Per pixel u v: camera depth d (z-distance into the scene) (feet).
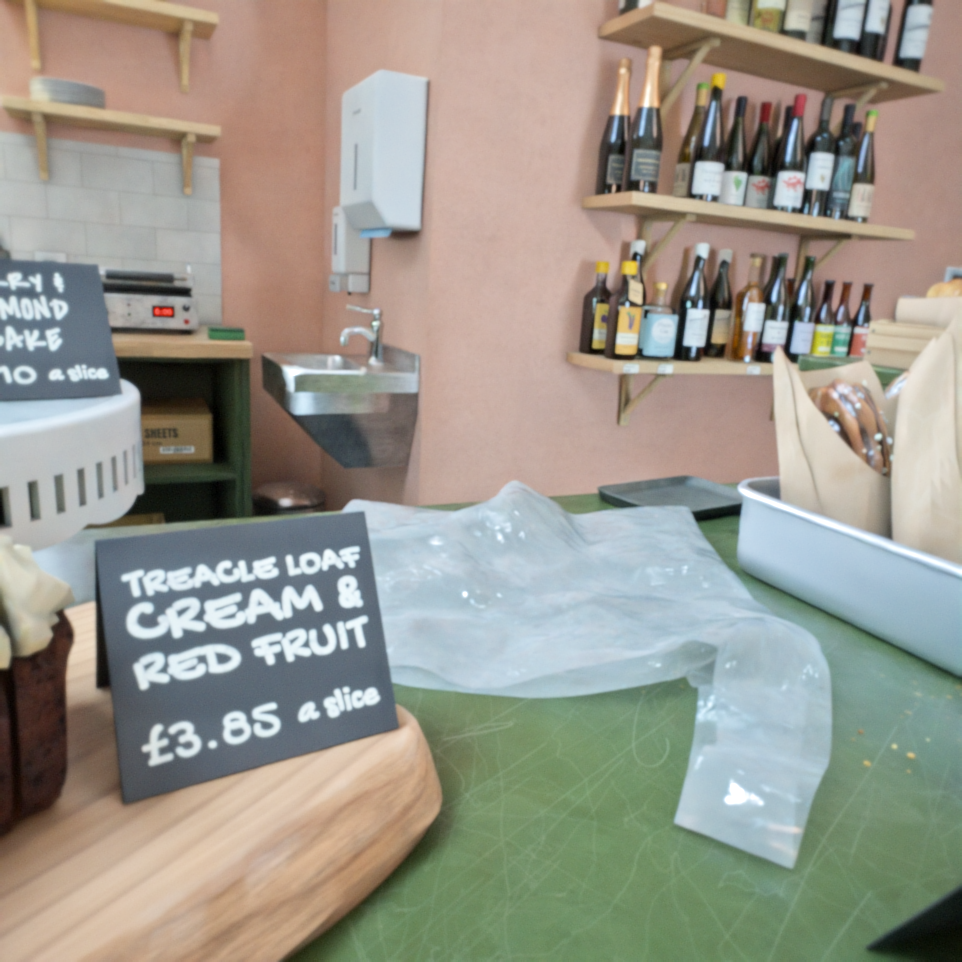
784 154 6.529
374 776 0.890
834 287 7.978
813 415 1.782
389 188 5.896
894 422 1.812
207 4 7.690
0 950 0.625
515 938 0.824
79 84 6.882
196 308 7.109
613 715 1.266
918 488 1.572
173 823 0.778
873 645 1.593
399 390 6.280
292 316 8.857
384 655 0.974
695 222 7.001
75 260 7.359
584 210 6.475
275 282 8.676
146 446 7.347
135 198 7.835
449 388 6.363
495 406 6.597
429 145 5.900
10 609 0.684
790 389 1.856
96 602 0.900
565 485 7.142
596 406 7.059
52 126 7.400
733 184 6.727
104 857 0.729
